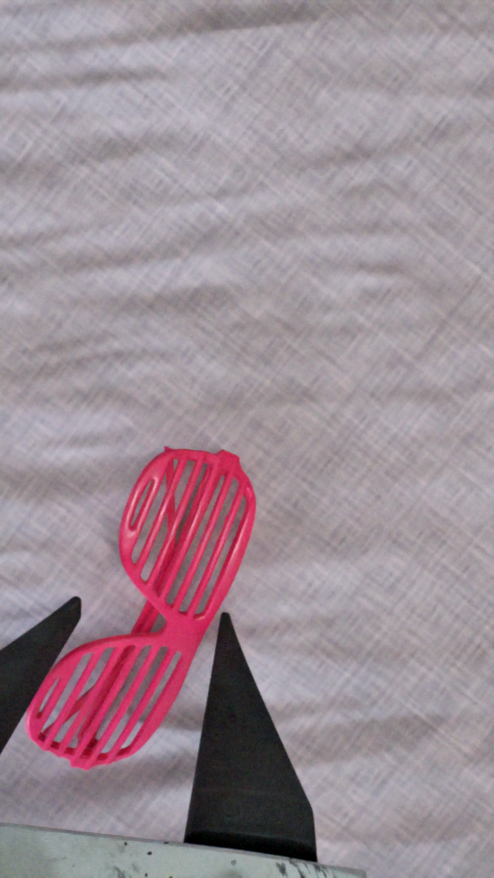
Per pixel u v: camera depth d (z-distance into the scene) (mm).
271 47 246
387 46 248
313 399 254
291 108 248
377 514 258
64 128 244
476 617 262
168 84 245
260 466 254
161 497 253
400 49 249
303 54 247
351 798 263
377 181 251
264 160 248
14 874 121
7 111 243
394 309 254
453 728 264
